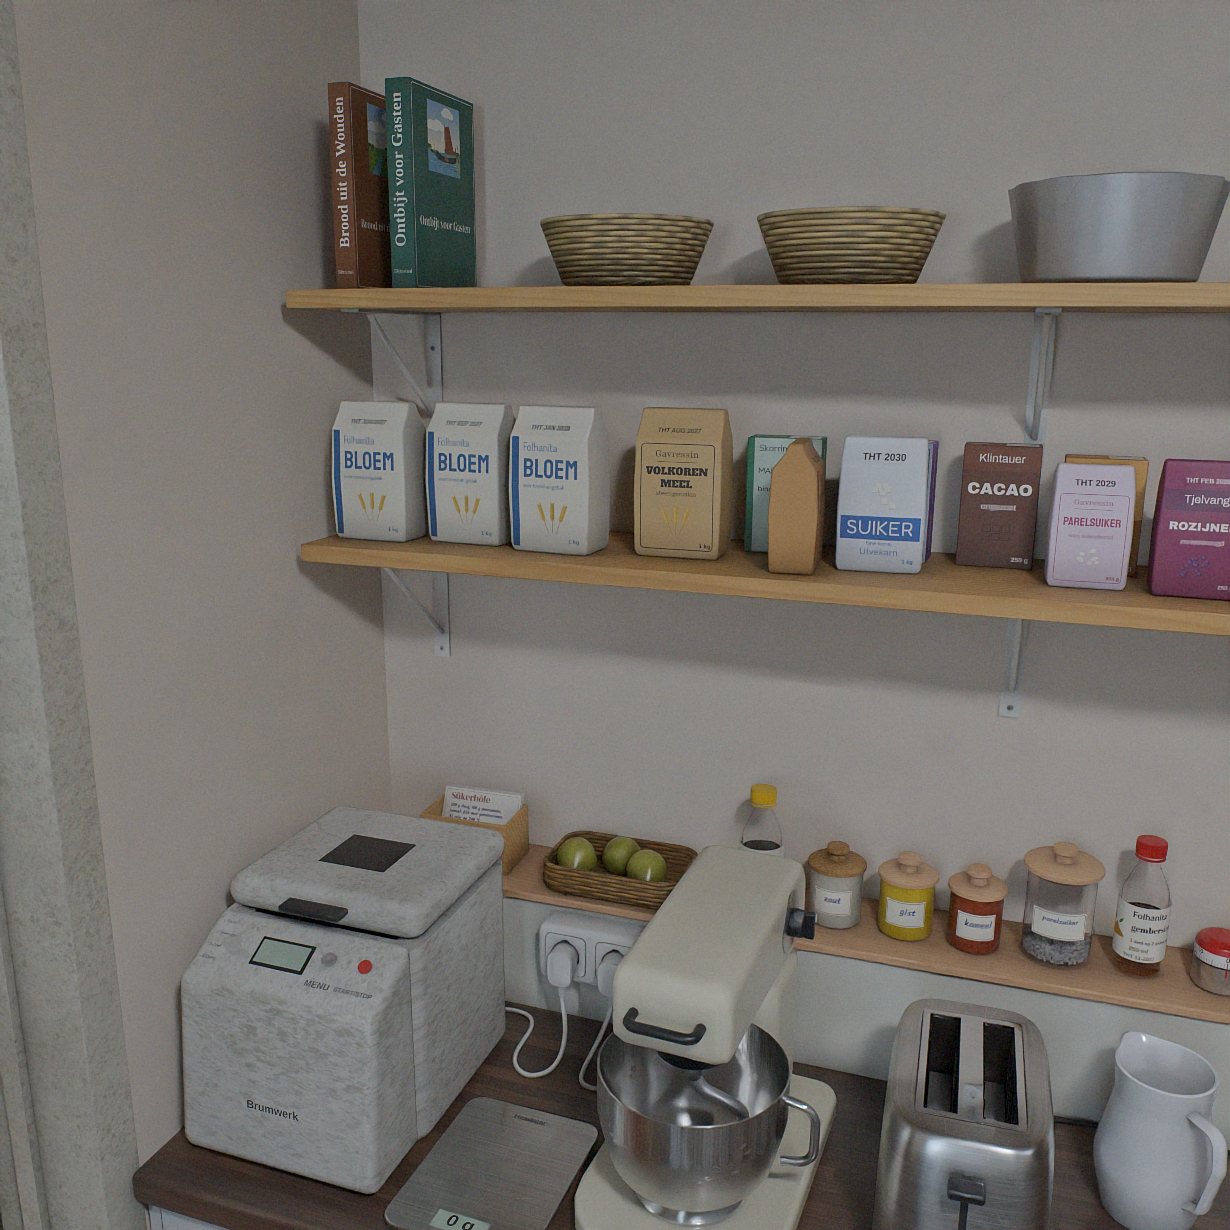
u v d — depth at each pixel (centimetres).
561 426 134.7
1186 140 122.4
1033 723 141.7
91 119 109.7
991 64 127.0
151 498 122.0
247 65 130.5
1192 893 139.8
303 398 146.4
